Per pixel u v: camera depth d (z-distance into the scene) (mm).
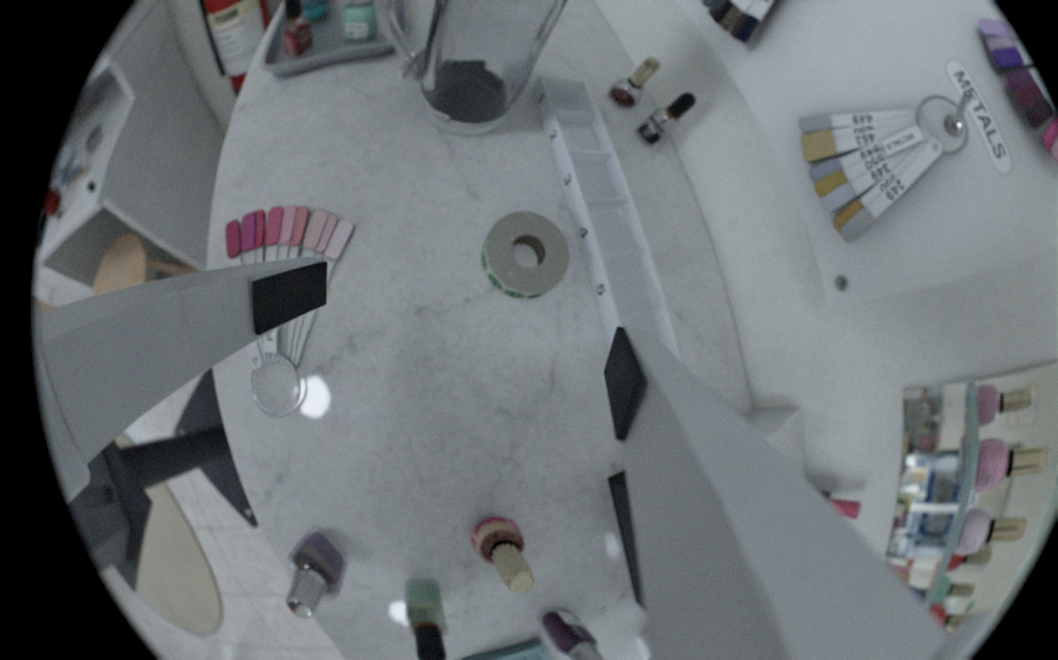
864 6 90
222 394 141
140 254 302
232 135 157
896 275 158
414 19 245
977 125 58
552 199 270
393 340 204
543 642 194
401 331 207
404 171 223
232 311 51
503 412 225
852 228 169
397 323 207
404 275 213
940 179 105
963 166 83
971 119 61
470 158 247
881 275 170
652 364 64
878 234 166
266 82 171
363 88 215
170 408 540
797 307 265
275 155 177
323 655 546
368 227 207
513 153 263
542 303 251
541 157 274
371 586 157
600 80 327
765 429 263
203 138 448
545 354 245
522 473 222
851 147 155
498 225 228
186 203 423
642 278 284
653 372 60
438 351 215
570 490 234
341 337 189
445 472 201
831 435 240
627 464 58
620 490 229
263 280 60
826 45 141
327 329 185
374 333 199
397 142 224
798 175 217
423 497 191
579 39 333
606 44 352
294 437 162
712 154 310
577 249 271
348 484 172
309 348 178
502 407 226
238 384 149
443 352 216
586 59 327
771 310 294
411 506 187
